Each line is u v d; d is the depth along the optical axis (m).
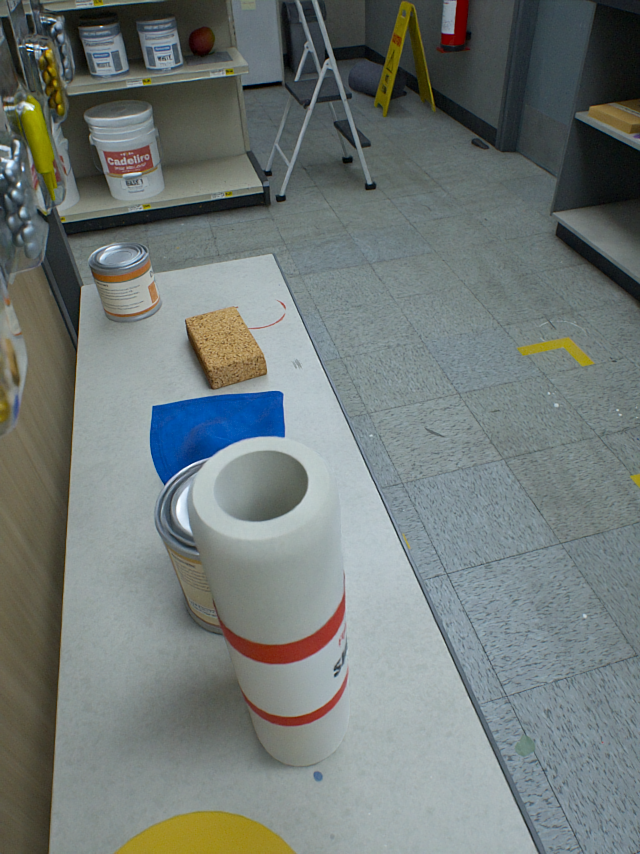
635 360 2.031
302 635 0.266
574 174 2.525
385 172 3.356
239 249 2.759
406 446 1.785
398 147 3.640
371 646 0.431
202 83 3.075
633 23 2.185
